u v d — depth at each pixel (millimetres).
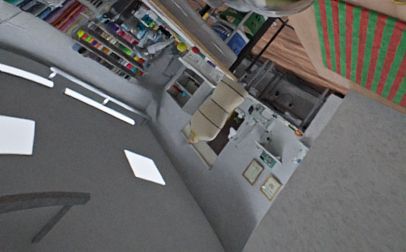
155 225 2849
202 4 4398
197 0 4403
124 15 1734
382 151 475
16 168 2395
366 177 464
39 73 4228
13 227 2055
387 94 435
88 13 4770
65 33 4622
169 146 5115
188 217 3489
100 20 4786
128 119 5034
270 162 3711
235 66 2014
